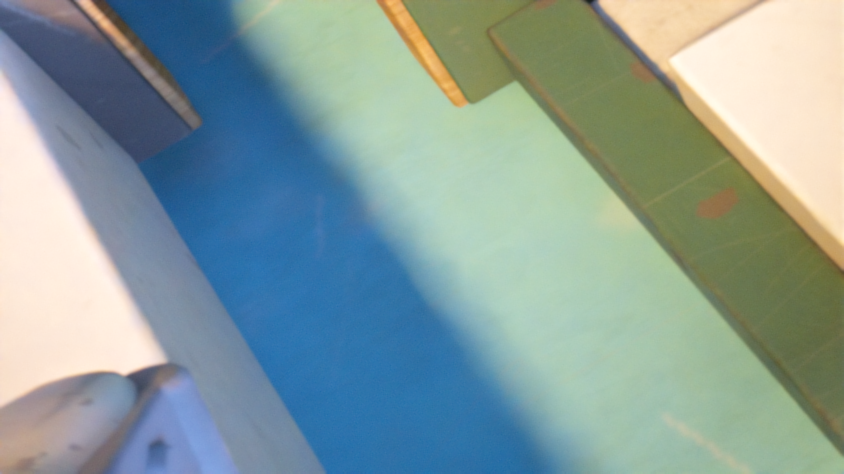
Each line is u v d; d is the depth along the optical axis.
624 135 0.528
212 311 0.540
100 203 0.492
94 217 0.469
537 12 0.564
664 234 0.506
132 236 0.502
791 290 0.483
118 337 0.435
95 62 0.580
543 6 0.565
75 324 0.441
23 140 0.482
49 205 0.466
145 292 0.460
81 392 0.081
